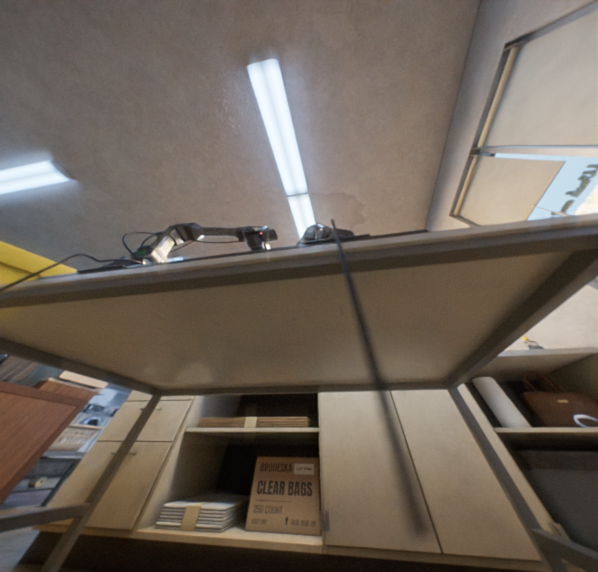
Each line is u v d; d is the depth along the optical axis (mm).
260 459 999
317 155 2085
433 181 2265
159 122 1895
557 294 385
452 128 1850
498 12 1261
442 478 776
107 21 1455
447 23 1441
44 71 1651
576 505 745
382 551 671
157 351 709
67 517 704
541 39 1113
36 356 702
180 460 1037
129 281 394
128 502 859
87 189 2388
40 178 2228
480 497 723
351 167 2167
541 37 1112
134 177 2277
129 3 1396
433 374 861
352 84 1684
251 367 824
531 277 395
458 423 909
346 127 1905
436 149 2030
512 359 1158
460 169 1844
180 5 1399
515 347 1601
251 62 1525
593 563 409
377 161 2120
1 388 1387
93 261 3288
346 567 680
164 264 419
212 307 492
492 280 404
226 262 377
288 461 976
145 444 1036
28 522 624
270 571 696
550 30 1087
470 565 625
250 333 594
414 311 493
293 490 890
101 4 1400
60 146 2055
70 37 1514
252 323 549
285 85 1694
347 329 567
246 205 2514
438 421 927
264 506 863
